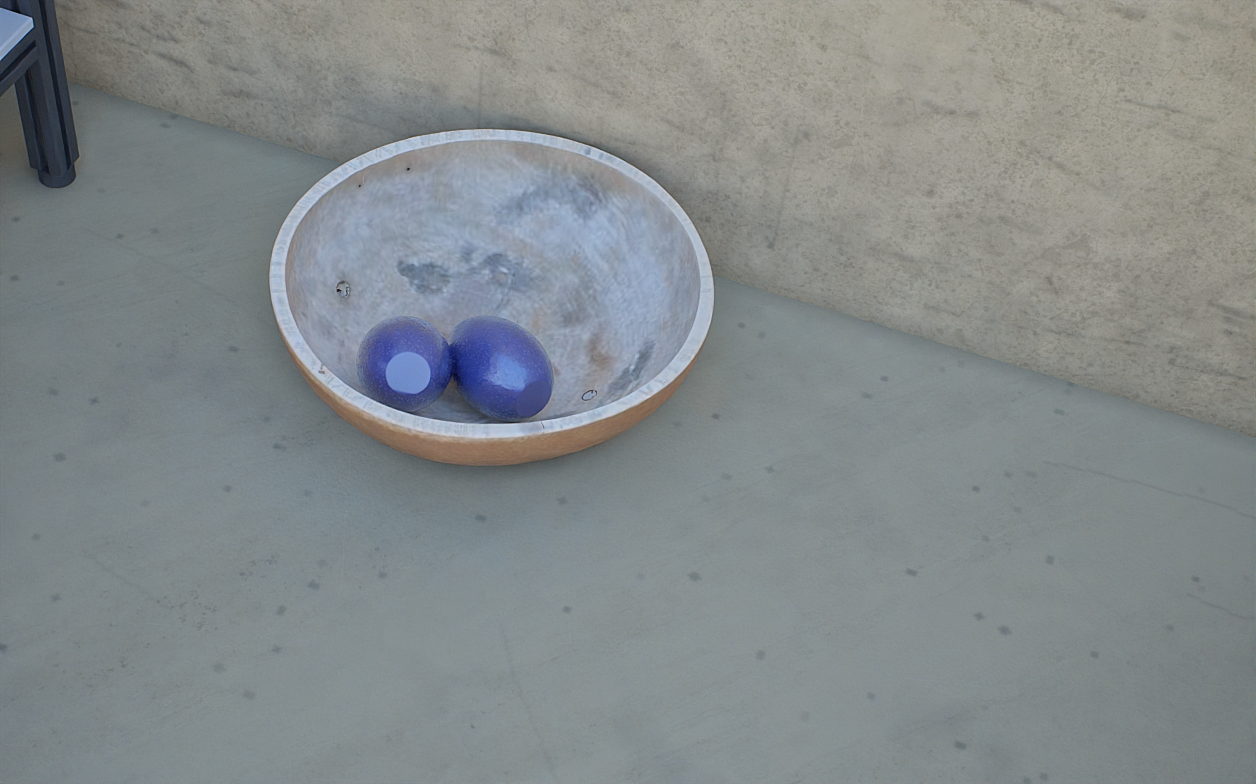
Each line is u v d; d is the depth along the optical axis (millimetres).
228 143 2037
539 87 1868
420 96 1928
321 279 1818
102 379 1797
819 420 1857
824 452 1830
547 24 1808
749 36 1743
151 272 1897
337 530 1706
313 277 1809
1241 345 1823
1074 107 1687
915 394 1894
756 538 1750
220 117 2043
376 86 1937
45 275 1879
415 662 1621
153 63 2015
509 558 1705
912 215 1836
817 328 1942
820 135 1800
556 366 1837
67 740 1536
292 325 1682
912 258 1875
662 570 1714
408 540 1707
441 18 1844
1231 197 1703
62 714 1552
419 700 1596
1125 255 1789
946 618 1711
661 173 1899
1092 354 1892
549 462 1785
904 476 1820
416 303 1868
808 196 1860
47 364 1802
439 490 1749
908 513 1789
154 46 1997
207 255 1921
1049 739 1636
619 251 1898
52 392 1779
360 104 1962
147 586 1645
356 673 1607
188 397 1793
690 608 1689
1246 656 1718
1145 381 1895
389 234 1882
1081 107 1684
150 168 1998
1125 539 1796
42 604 1621
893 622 1702
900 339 1944
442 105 1927
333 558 1685
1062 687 1674
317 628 1634
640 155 1891
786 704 1632
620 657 1646
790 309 1956
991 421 1880
